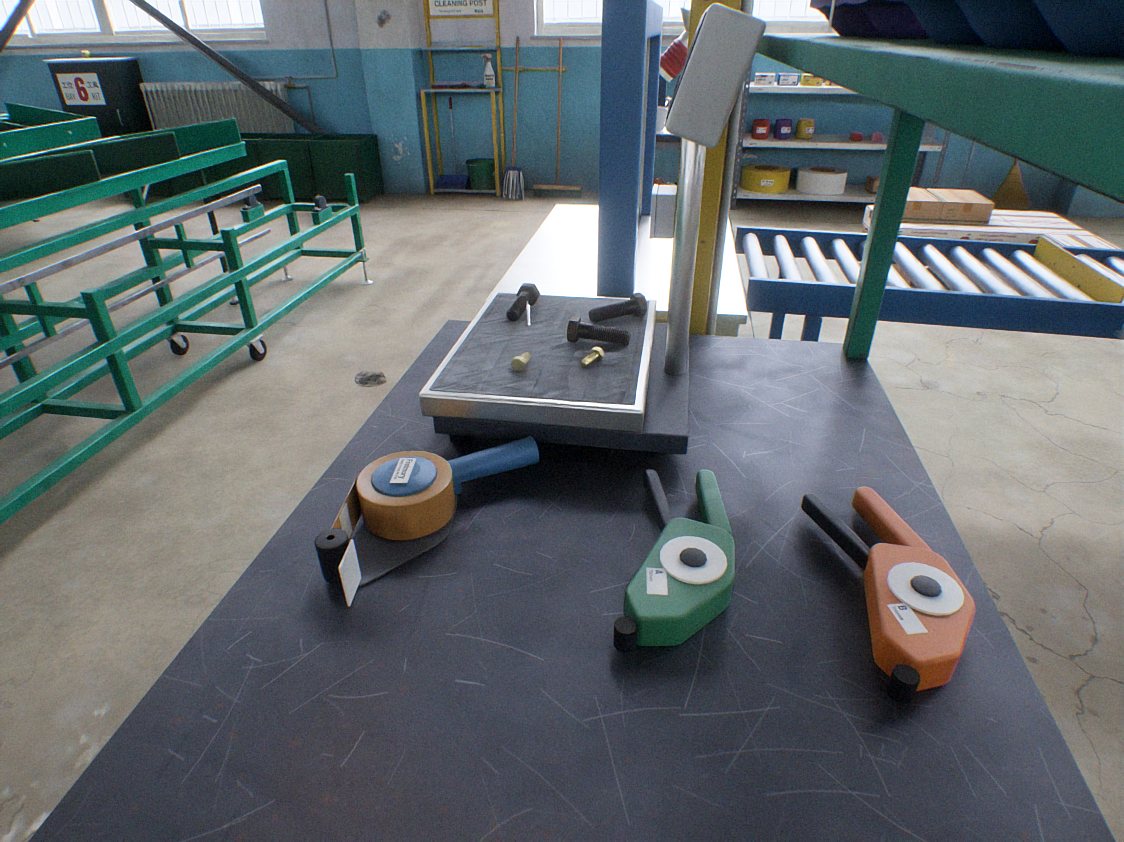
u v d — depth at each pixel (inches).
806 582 27.76
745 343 48.53
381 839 19.05
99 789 20.30
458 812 19.71
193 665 24.34
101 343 88.07
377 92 229.87
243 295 116.86
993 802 19.74
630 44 52.57
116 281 109.92
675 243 36.15
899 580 25.48
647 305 45.25
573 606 26.75
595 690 23.35
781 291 68.29
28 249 93.09
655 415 35.71
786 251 78.68
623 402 33.70
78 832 19.18
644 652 24.75
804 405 40.61
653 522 31.21
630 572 28.38
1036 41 12.91
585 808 19.79
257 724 22.25
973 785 20.21
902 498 32.59
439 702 22.97
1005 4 12.53
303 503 32.66
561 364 37.52
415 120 232.53
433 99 237.33
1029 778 20.36
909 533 28.35
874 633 24.56
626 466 35.18
